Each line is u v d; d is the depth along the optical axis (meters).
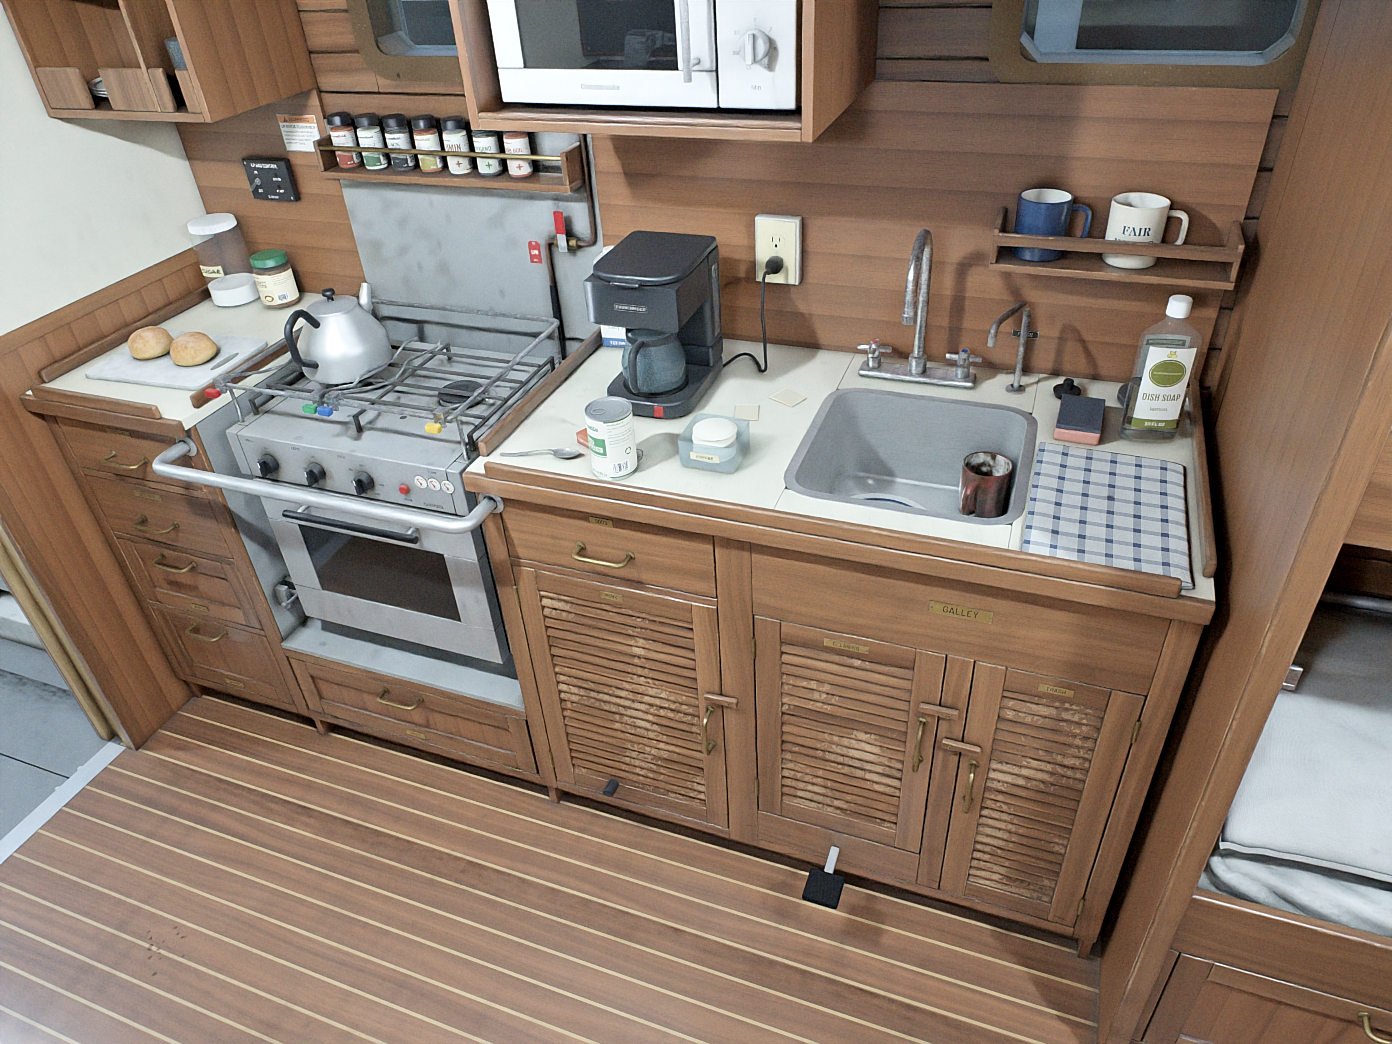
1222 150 1.435
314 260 2.203
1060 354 1.699
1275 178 1.405
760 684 1.626
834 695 1.589
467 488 1.576
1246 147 1.422
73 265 1.961
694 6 1.263
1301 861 1.276
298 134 2.019
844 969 1.766
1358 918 1.279
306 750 2.278
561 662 1.794
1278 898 1.315
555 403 1.744
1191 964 1.394
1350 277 0.960
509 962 1.813
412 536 1.721
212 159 2.144
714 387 1.760
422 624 1.925
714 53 1.289
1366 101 1.008
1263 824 1.290
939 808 1.639
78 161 1.935
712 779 1.824
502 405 1.761
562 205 1.891
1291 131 1.350
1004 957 1.767
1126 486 1.419
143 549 2.099
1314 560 0.970
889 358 1.817
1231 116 1.407
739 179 1.731
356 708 2.163
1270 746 1.364
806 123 1.253
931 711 1.500
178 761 2.271
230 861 2.033
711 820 1.900
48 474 1.985
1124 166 1.495
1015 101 1.499
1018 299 1.671
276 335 2.070
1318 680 1.451
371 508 1.592
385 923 1.894
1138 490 1.409
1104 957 1.710
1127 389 1.607
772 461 1.541
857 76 1.442
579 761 1.960
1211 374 1.636
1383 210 0.893
